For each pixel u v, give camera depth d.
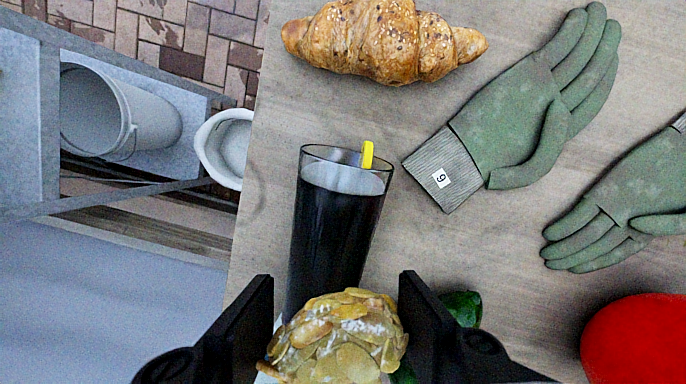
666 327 0.165
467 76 0.185
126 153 0.896
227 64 0.993
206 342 0.056
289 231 0.216
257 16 0.953
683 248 0.208
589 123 0.189
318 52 0.157
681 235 0.206
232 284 0.229
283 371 0.072
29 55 0.419
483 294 0.223
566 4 0.173
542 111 0.178
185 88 0.740
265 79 0.190
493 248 0.213
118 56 0.538
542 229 0.208
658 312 0.175
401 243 0.215
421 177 0.194
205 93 0.828
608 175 0.191
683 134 0.182
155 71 0.632
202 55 0.987
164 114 0.780
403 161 0.196
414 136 0.195
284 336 0.080
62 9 0.966
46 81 0.438
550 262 0.209
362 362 0.074
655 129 0.189
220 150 0.790
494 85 0.179
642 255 0.210
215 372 0.054
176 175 0.907
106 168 0.964
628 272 0.214
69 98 0.686
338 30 0.147
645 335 0.170
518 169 0.186
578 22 0.166
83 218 0.622
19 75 0.426
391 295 0.226
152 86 0.844
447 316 0.067
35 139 0.449
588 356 0.200
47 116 0.451
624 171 0.189
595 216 0.198
